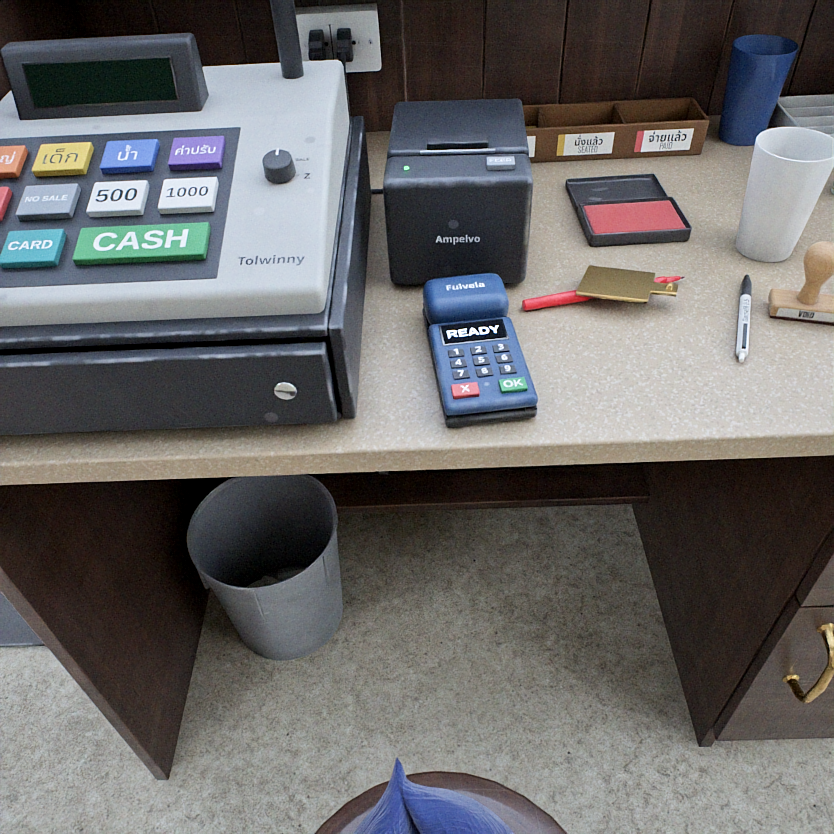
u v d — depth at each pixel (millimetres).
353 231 648
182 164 610
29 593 780
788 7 926
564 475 1400
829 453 604
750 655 945
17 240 571
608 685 1228
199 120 649
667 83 992
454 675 1253
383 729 1193
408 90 996
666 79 988
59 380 561
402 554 1434
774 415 604
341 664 1277
